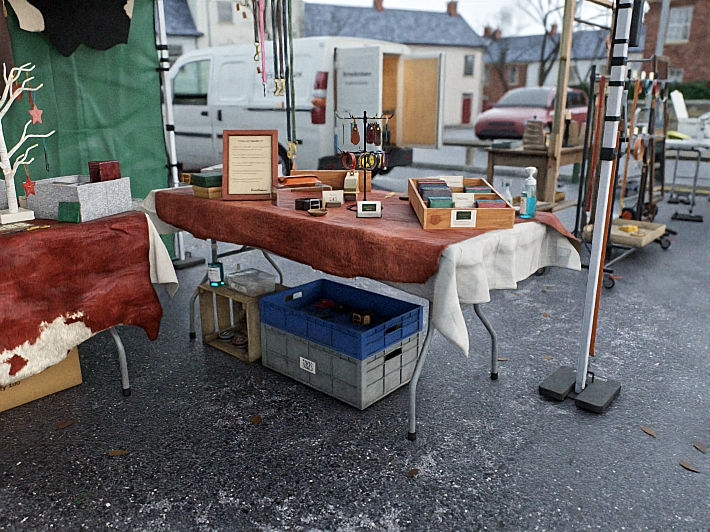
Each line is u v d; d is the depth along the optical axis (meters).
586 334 2.282
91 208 2.082
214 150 7.825
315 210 2.207
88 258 2.044
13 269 1.842
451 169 9.768
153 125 3.875
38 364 1.961
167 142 8.545
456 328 1.684
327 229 2.012
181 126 8.216
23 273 1.868
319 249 2.047
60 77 3.392
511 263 1.933
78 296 2.039
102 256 2.083
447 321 1.687
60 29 3.262
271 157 2.514
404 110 7.405
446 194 2.069
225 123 7.525
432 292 1.814
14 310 1.871
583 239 3.724
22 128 3.287
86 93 3.519
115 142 3.703
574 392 2.362
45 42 3.296
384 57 7.693
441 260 1.723
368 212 2.138
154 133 3.892
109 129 3.680
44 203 2.086
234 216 2.348
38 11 3.161
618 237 4.271
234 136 2.516
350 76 6.348
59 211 2.051
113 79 3.619
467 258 1.735
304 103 6.512
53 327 1.982
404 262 1.801
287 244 2.159
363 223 2.039
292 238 2.132
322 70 6.322
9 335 1.870
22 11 3.101
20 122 3.272
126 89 3.702
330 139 6.643
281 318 2.441
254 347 2.623
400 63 7.380
